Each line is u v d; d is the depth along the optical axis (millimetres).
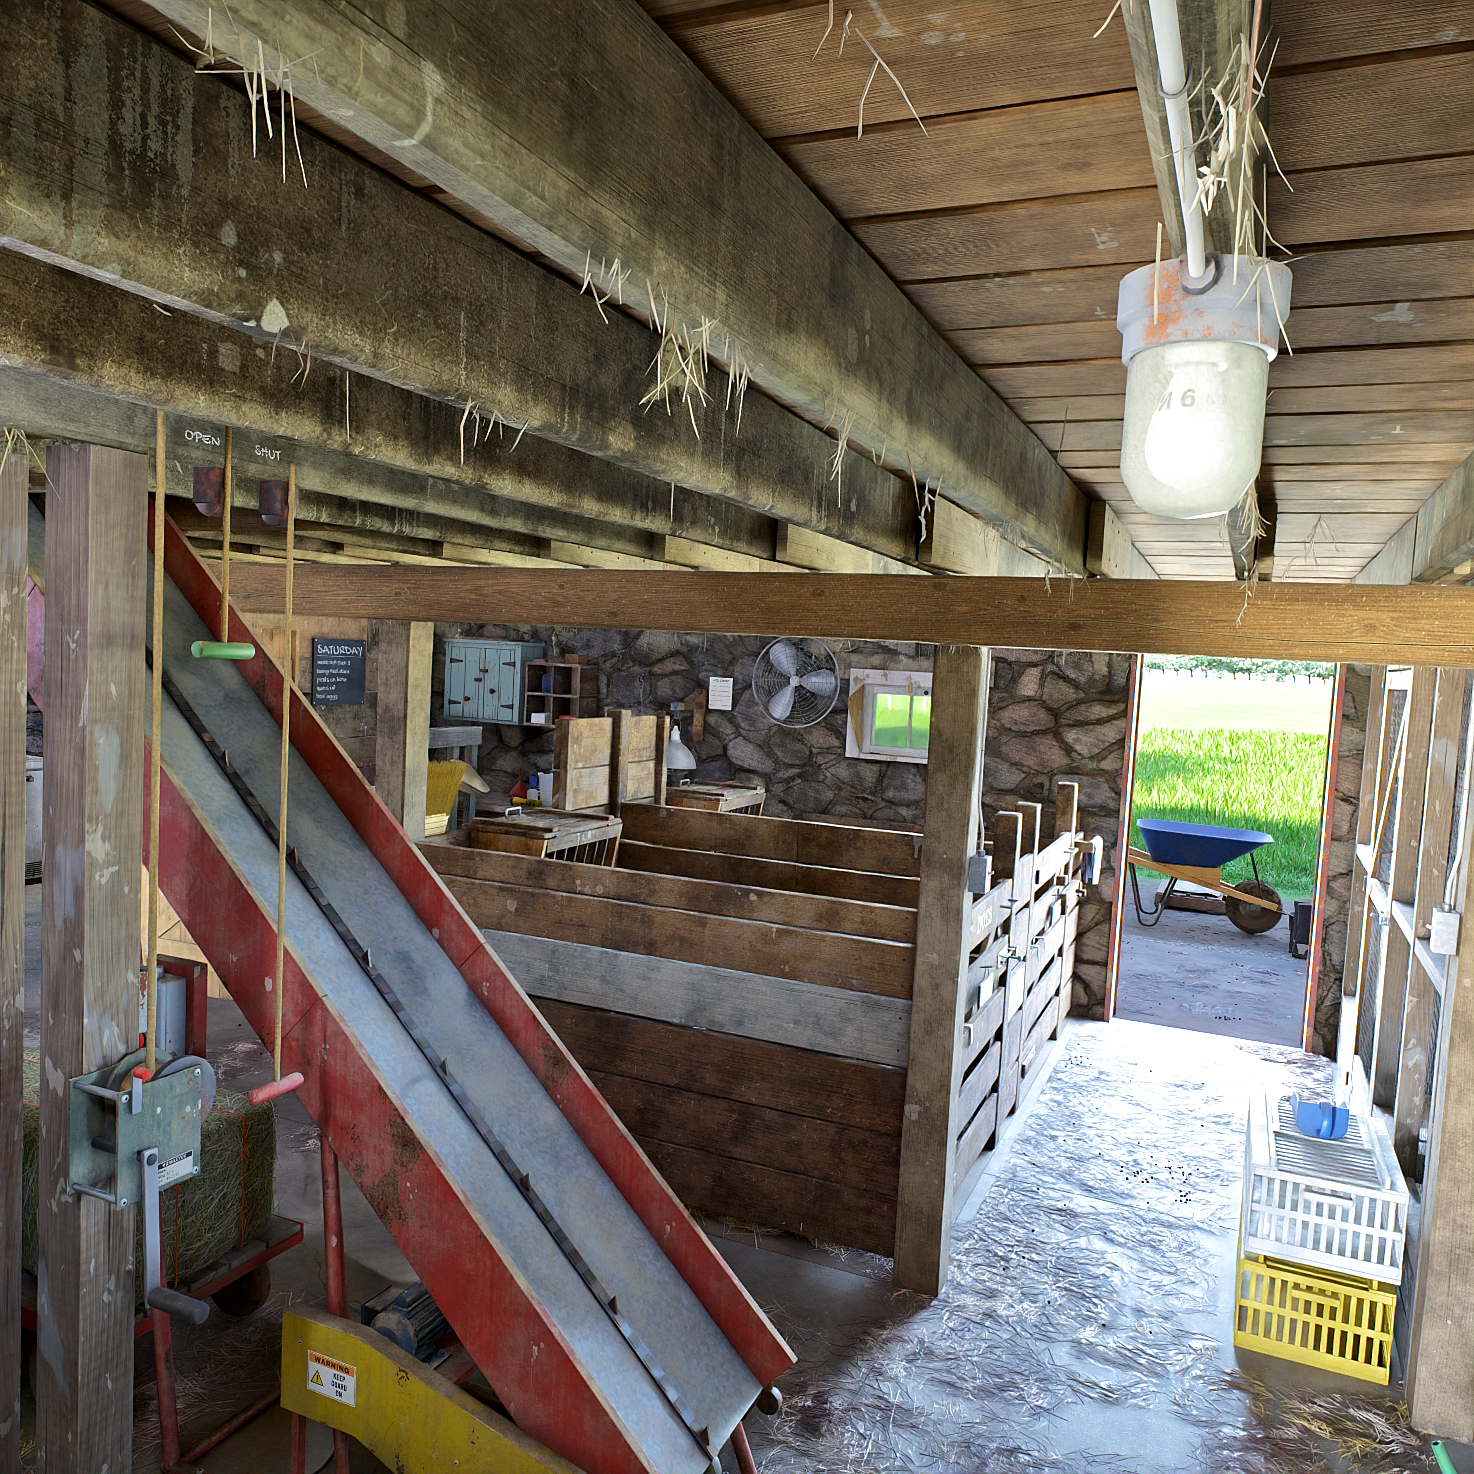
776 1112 3659
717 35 892
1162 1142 4680
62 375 1303
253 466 2045
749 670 7029
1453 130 980
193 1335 3057
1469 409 1935
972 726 3307
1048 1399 2981
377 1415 2233
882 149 1073
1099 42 873
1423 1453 2847
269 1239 3037
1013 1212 4003
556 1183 2532
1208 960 7797
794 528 3208
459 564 4435
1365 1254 3231
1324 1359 3176
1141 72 537
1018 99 966
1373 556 4116
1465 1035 2854
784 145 1076
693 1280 2587
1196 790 17627
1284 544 3894
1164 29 465
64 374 1304
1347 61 888
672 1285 2558
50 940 1823
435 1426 2177
